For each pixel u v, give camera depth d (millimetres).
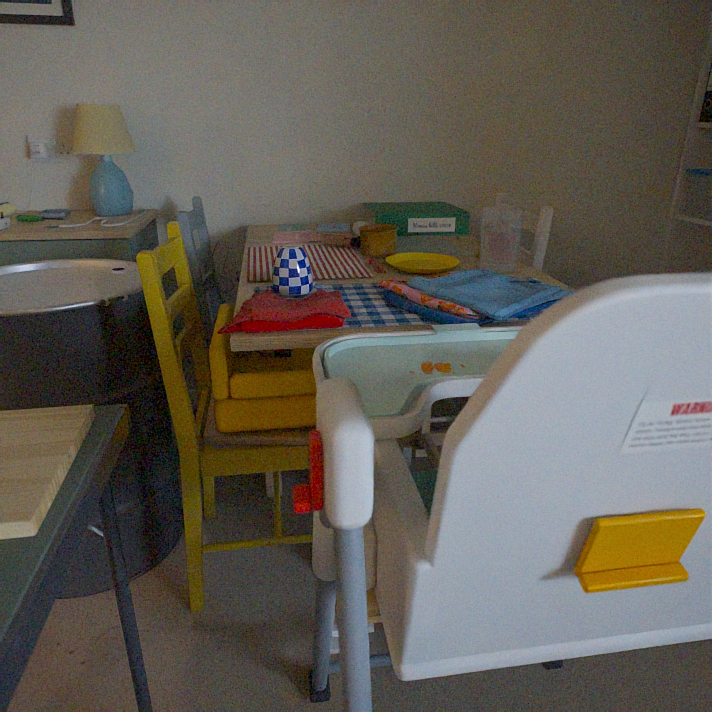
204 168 1967
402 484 583
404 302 1100
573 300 356
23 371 1155
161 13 1781
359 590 478
